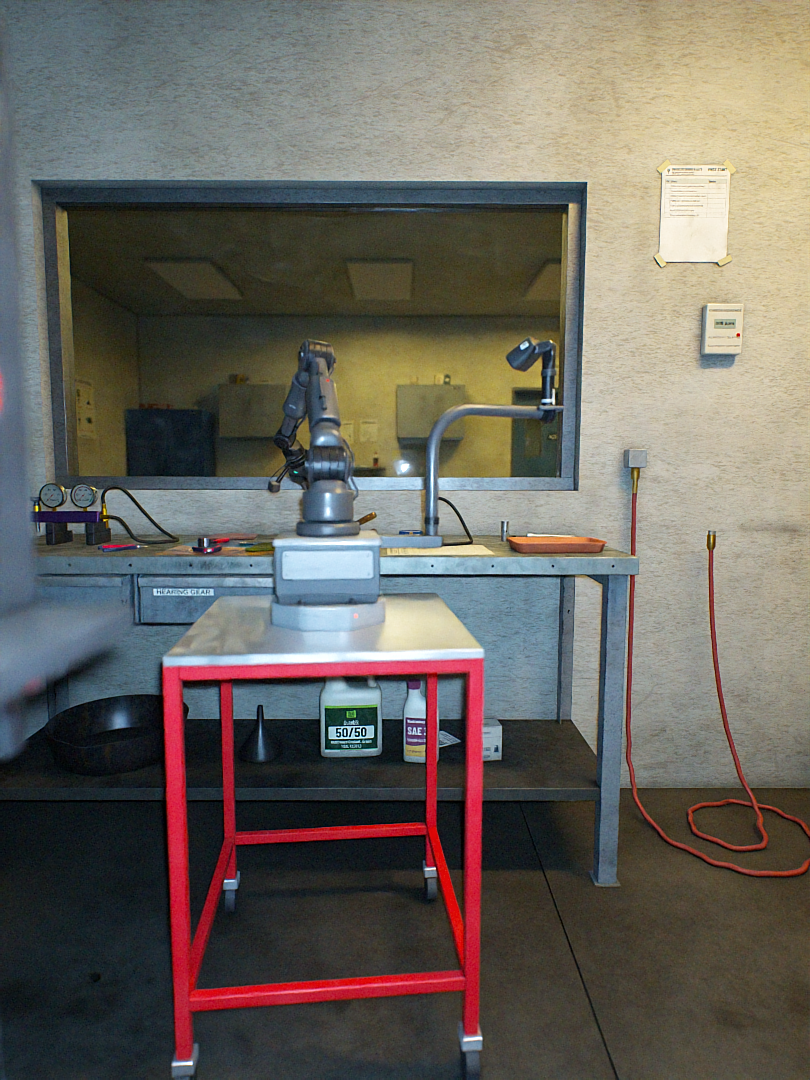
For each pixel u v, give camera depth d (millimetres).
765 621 2251
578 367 2210
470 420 7990
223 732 1601
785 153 2101
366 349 7904
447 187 2154
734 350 2125
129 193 2165
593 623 2250
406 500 2207
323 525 1271
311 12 2056
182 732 1092
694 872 1821
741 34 2066
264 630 1245
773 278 2139
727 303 2147
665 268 2135
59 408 2233
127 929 1588
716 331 2119
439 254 5666
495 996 1388
